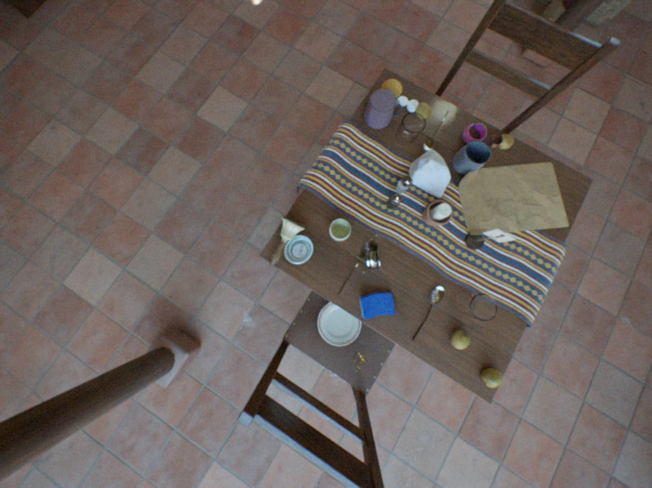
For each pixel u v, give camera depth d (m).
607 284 1.516
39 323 1.456
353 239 0.795
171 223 1.564
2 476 0.594
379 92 0.784
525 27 0.831
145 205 1.582
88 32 1.800
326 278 0.774
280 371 1.421
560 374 1.427
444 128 0.864
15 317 1.461
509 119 1.701
